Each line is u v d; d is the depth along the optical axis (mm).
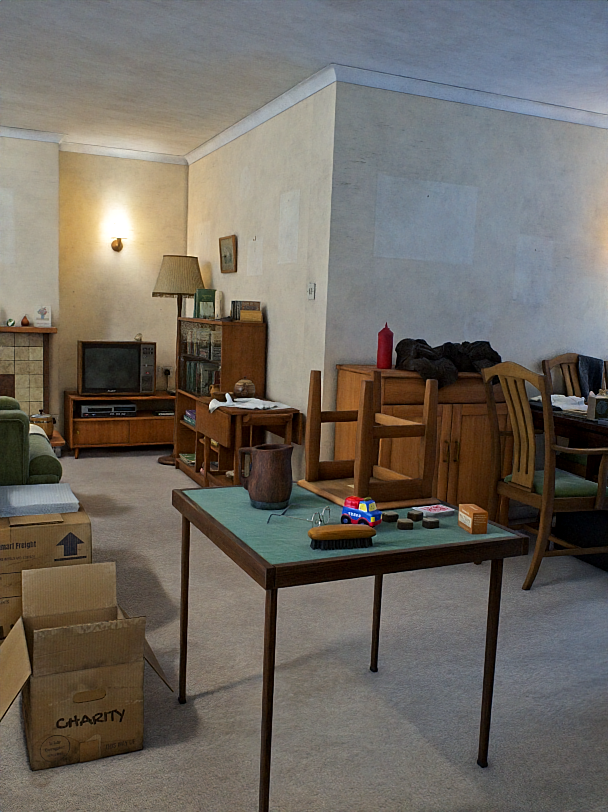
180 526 4313
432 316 4325
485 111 4291
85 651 2027
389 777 2069
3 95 4691
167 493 5046
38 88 4502
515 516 4746
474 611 3251
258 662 2706
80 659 2031
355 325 4132
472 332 4451
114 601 2471
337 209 3999
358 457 2165
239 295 5324
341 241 4032
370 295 4145
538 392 4711
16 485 2927
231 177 5448
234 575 3567
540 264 4589
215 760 2114
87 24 3420
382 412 3671
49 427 4454
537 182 4501
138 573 3542
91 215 6211
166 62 3916
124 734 2119
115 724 2104
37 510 2683
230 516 2081
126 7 3203
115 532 4153
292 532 1956
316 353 4170
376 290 4156
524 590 3524
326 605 3251
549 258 4611
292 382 4481
